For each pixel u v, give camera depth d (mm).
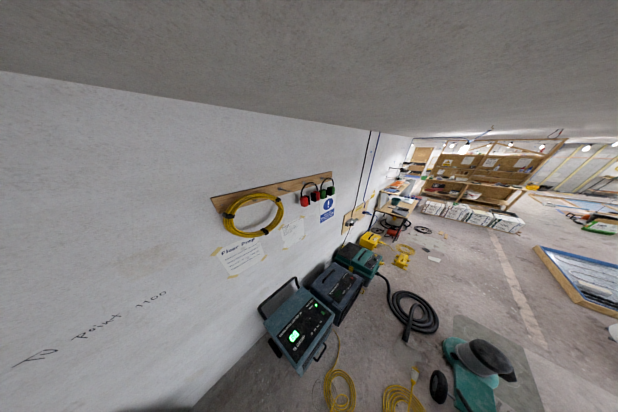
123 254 423
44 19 138
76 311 400
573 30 154
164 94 342
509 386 1061
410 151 7889
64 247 343
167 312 590
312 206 1071
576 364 1166
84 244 363
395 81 277
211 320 788
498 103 431
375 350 1251
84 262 375
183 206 484
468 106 464
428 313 1509
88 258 377
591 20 142
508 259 2229
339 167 1129
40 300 349
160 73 242
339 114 577
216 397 1021
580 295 1607
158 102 358
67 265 357
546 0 122
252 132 549
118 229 396
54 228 323
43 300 352
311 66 223
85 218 348
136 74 245
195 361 826
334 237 1695
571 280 1839
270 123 586
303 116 614
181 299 612
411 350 1249
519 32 157
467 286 1809
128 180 373
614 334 1264
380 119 696
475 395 971
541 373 1121
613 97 380
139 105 340
